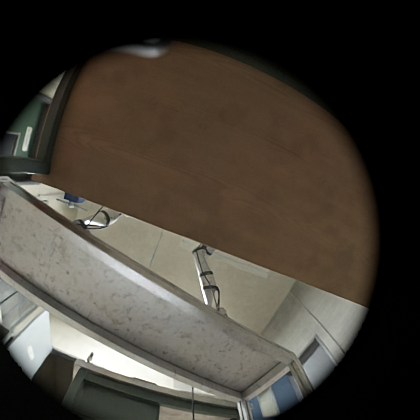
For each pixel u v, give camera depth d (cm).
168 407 93.2
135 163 63.6
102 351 289.9
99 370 94.5
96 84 55.8
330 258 71.1
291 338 275.1
